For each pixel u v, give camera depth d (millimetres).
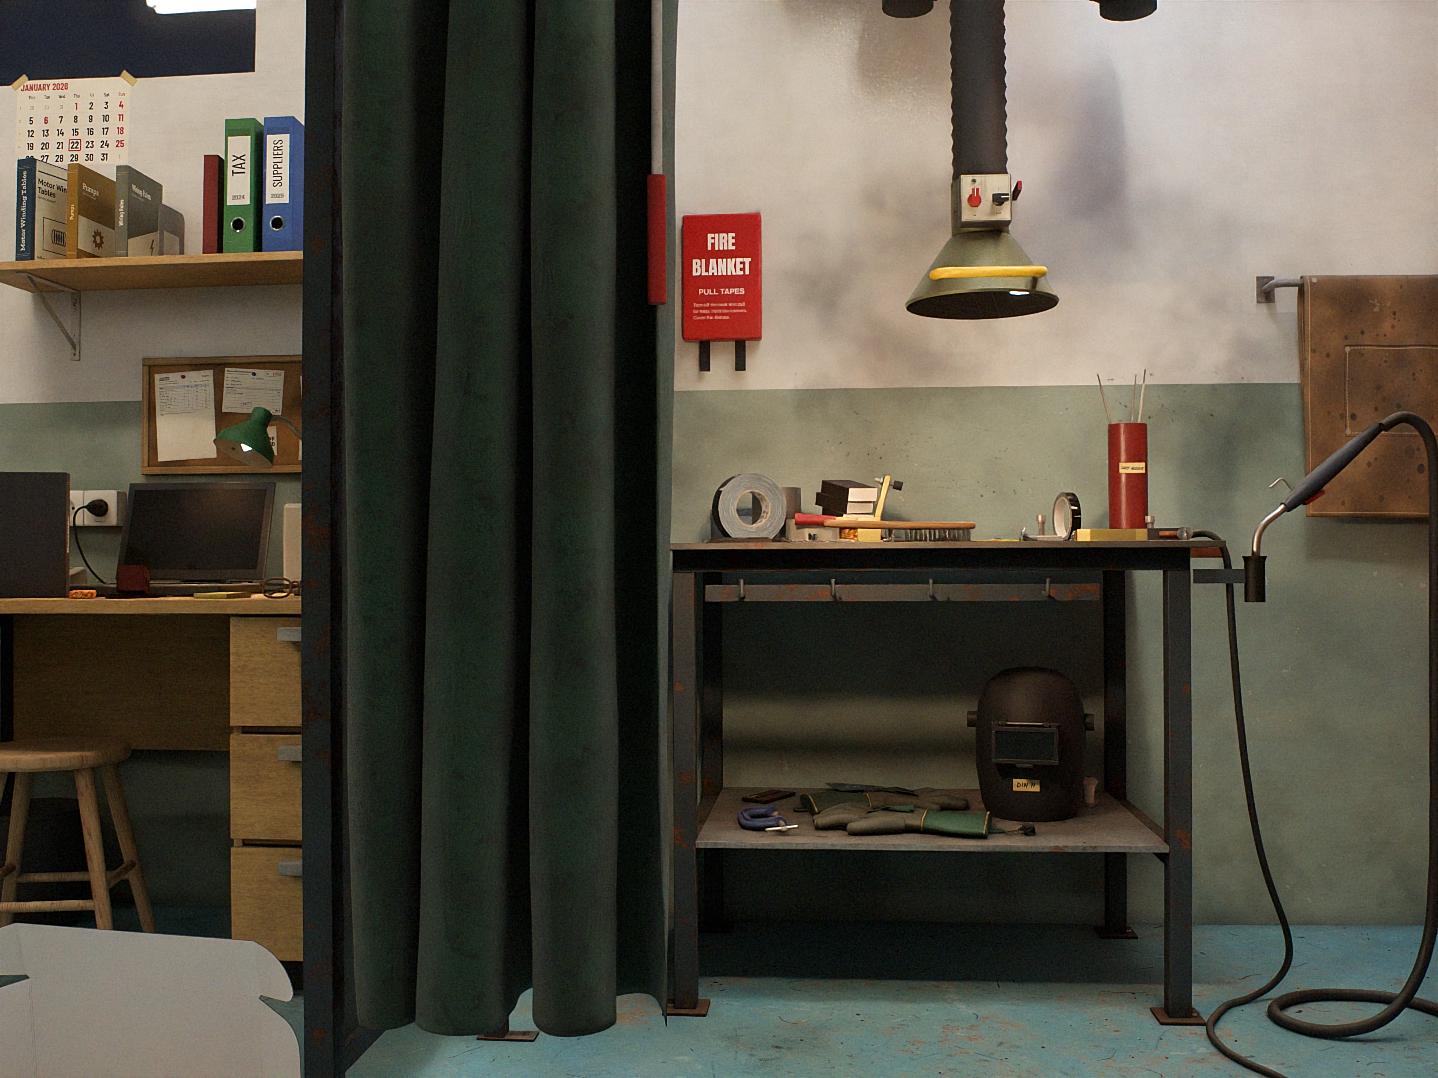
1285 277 2946
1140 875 2949
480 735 1428
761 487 2573
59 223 3053
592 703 1431
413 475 1483
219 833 3135
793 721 3023
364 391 1448
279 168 2892
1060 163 2994
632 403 1572
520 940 1562
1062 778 2537
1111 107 2986
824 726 3016
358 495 1449
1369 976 2547
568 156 1430
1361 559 2920
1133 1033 2263
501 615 1441
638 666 1569
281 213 2890
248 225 2896
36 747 2643
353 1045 1565
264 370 3132
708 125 3065
